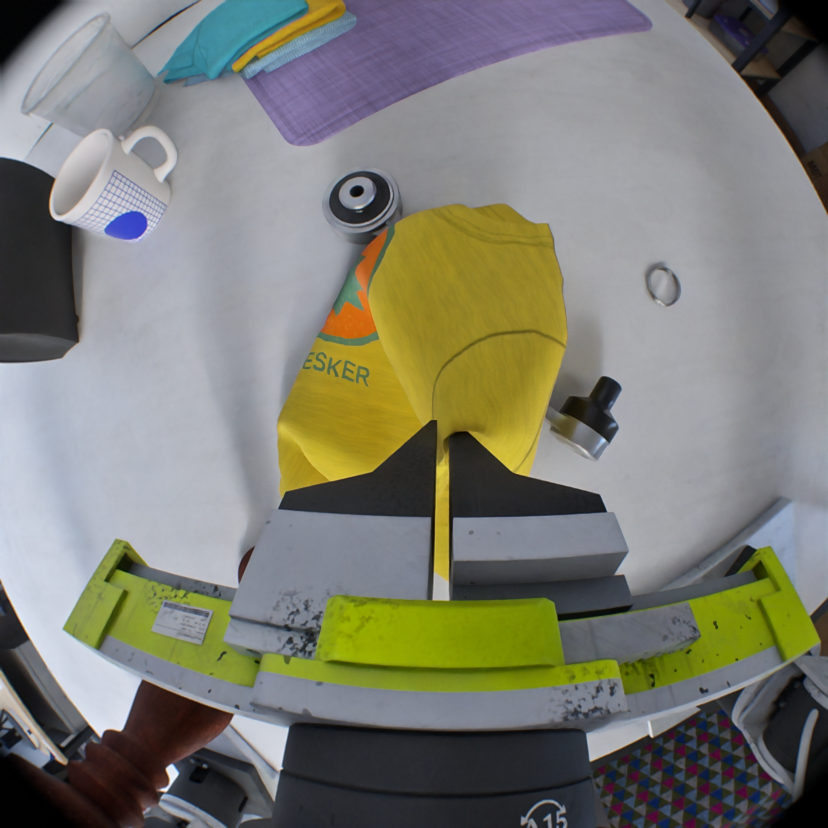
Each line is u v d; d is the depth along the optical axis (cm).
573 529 7.0
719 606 5.8
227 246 23.6
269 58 20.8
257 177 23.2
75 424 25.4
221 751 25.4
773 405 21.6
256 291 23.6
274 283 23.5
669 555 22.8
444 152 22.3
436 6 21.0
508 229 18.1
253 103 22.8
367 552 6.7
